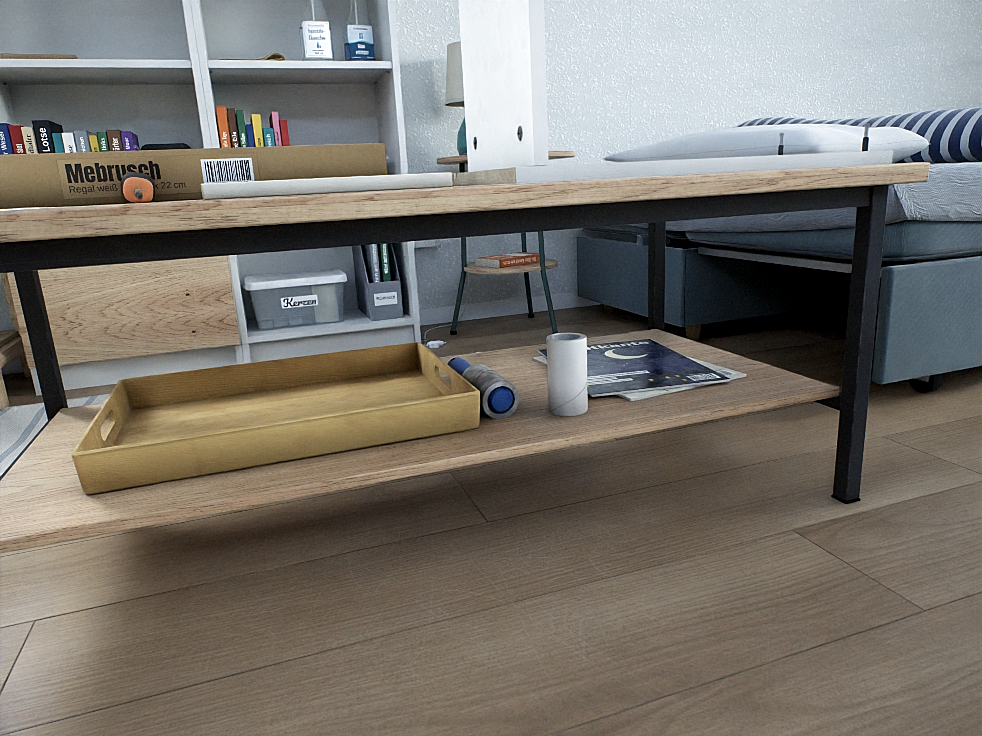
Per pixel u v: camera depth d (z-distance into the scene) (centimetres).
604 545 89.3
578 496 103.5
